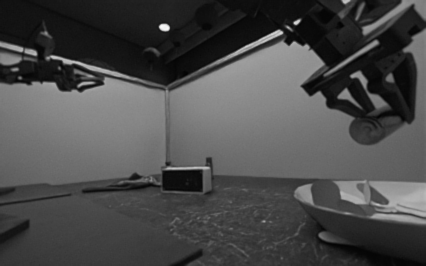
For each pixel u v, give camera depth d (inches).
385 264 6.78
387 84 8.11
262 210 13.94
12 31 91.84
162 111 54.88
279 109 32.97
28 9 96.83
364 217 6.89
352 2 26.28
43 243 6.35
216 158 42.42
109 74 44.78
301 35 10.06
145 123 50.80
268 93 34.49
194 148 47.51
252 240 9.15
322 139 28.30
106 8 104.02
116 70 125.39
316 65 29.24
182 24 119.21
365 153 24.85
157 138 52.92
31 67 19.19
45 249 5.89
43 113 36.20
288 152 31.64
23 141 33.91
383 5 9.46
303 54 30.61
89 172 40.63
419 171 21.55
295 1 9.26
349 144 26.05
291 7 9.55
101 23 115.16
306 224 10.86
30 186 23.11
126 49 132.18
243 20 117.23
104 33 122.57
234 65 39.98
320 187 8.83
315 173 28.77
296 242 8.74
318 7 9.53
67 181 37.82
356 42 9.47
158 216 13.64
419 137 21.65
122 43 130.52
